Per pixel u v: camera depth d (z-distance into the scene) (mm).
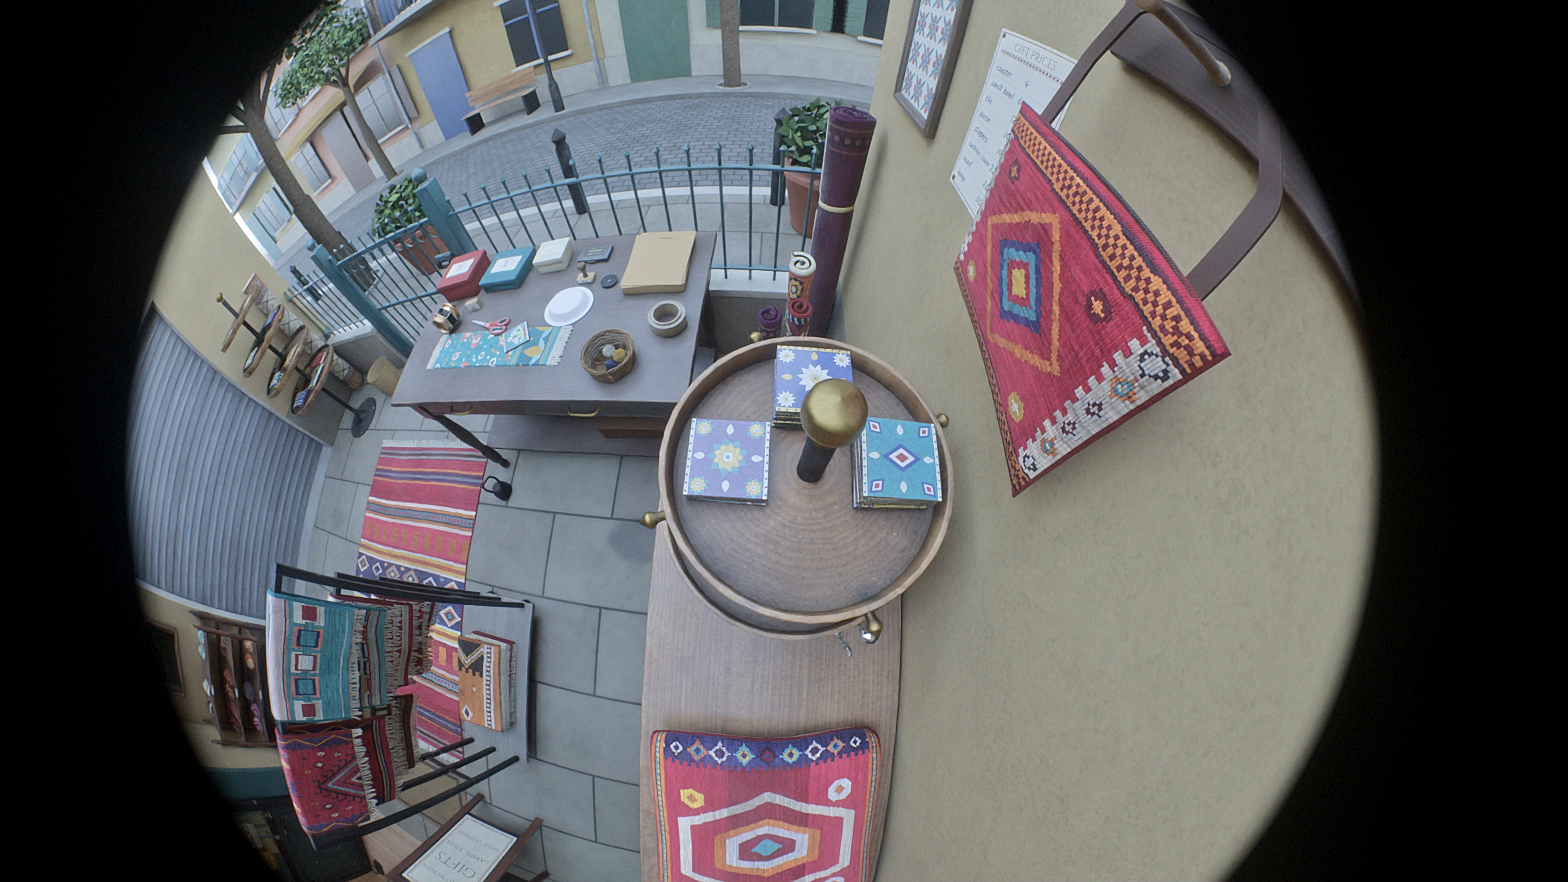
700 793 446
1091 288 164
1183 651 119
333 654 413
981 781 304
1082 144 181
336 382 1717
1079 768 175
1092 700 195
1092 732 180
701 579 562
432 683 1279
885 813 514
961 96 357
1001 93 265
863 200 1010
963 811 311
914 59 448
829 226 1012
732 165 1016
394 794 441
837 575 402
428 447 1737
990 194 266
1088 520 251
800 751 498
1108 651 196
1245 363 84
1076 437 210
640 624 1470
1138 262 122
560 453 1736
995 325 294
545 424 1582
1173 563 149
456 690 1285
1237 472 98
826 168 843
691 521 422
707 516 425
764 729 587
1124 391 156
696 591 525
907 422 409
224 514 668
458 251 1195
